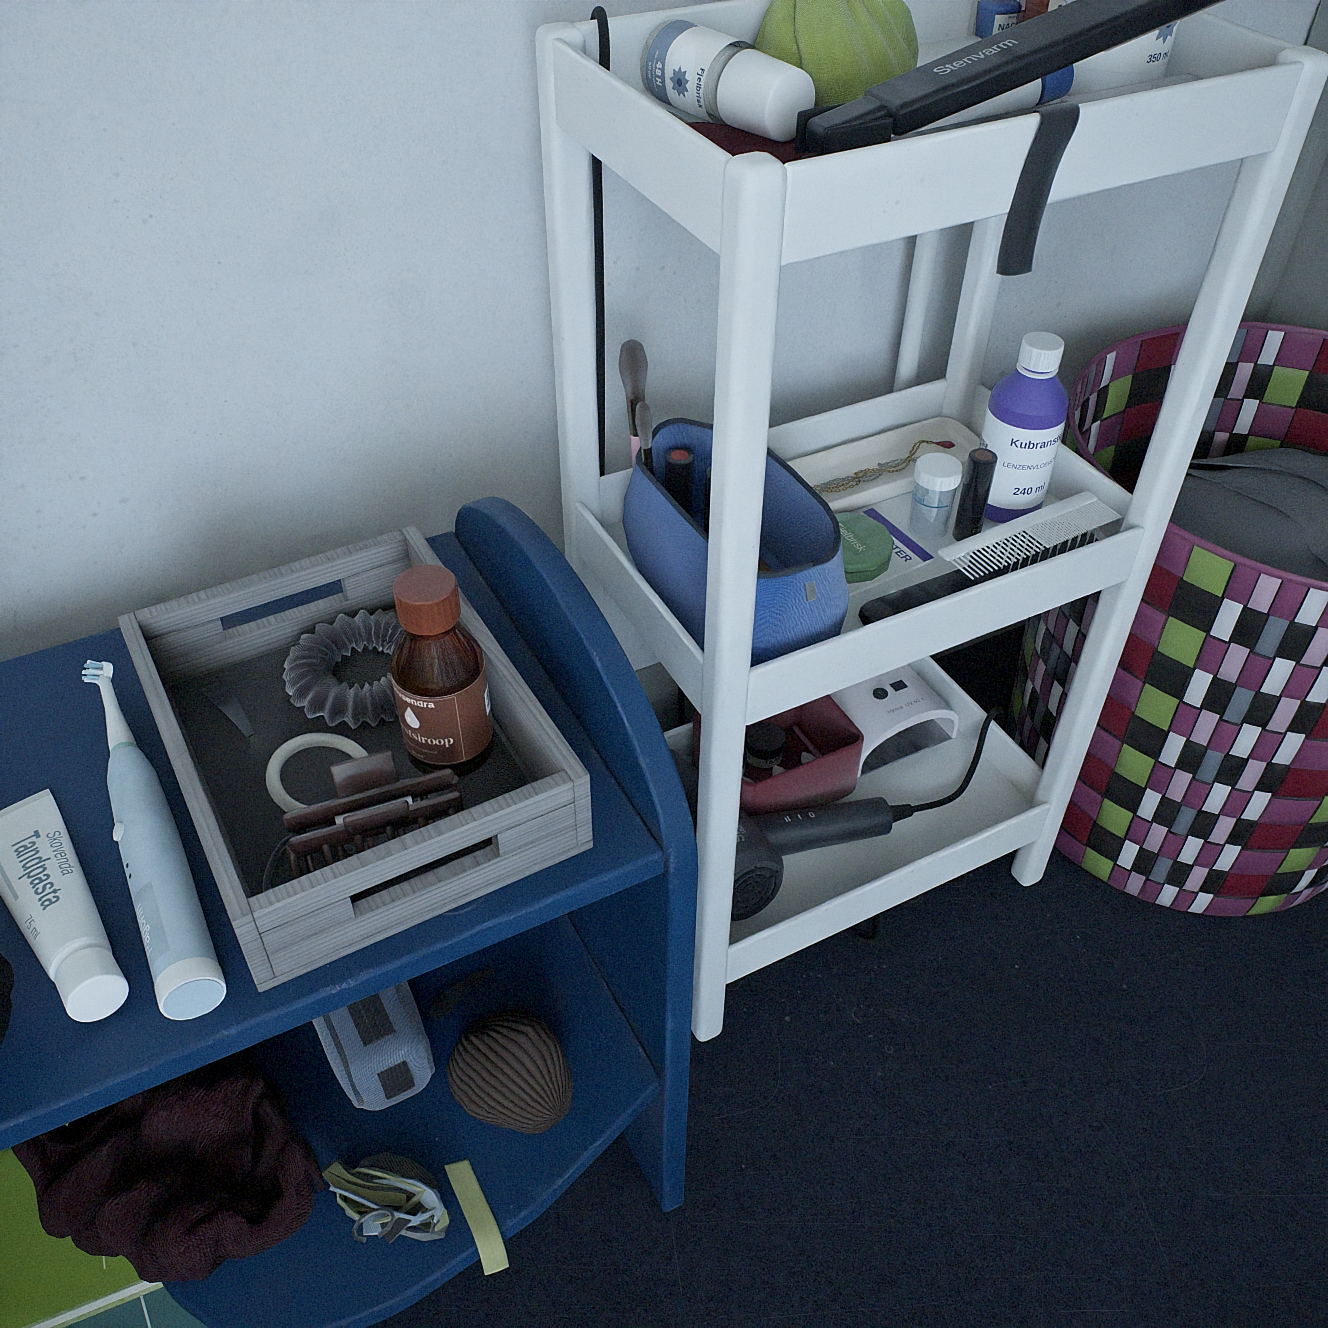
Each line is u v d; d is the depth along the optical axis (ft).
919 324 3.210
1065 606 3.311
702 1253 2.893
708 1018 3.203
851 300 3.259
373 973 1.858
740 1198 2.989
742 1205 2.977
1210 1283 2.858
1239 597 2.807
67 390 2.435
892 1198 2.993
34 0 2.023
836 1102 3.173
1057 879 3.701
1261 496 3.247
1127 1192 3.011
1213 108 2.053
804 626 2.499
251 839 2.004
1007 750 3.603
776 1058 3.261
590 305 2.506
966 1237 2.928
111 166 2.228
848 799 3.586
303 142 2.359
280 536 2.873
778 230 1.780
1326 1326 2.793
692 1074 3.225
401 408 2.817
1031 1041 3.307
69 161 2.191
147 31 2.126
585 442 2.714
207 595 2.212
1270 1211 2.982
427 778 1.936
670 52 2.154
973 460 2.778
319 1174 2.229
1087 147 1.973
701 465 2.890
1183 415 2.566
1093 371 3.416
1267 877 3.421
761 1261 2.882
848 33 2.172
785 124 2.070
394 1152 2.424
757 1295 2.827
